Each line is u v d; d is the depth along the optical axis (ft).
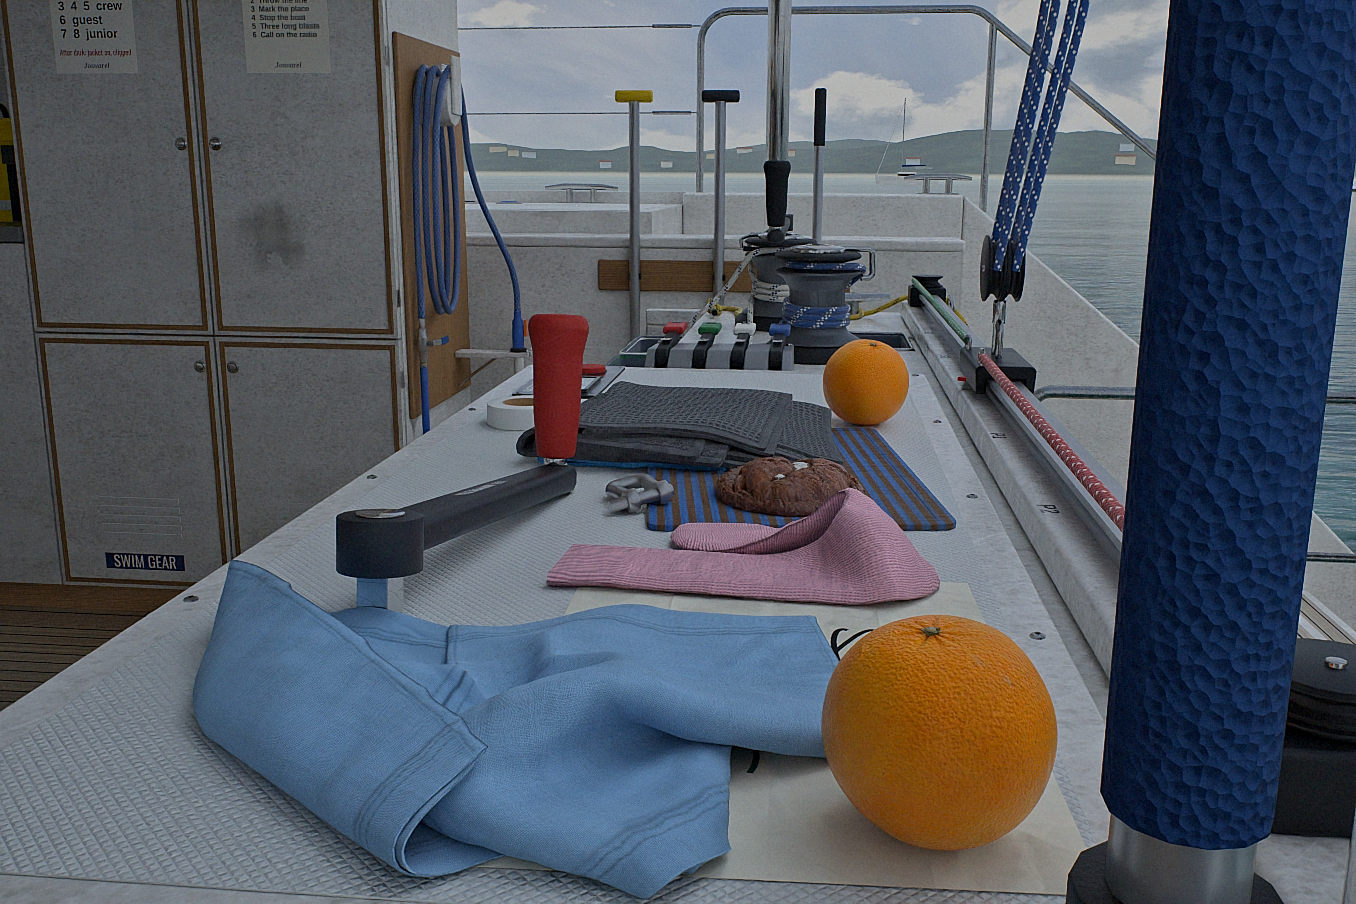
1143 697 0.627
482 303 10.774
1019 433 3.643
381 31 8.576
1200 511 0.591
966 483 2.915
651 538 2.447
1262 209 0.555
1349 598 13.254
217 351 9.227
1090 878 0.688
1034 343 13.198
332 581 2.179
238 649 1.616
